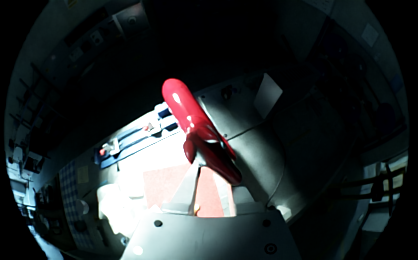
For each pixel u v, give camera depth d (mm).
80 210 369
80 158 539
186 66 1957
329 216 855
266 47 2136
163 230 63
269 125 548
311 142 495
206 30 1854
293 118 553
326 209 836
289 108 577
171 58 2099
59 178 475
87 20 700
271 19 1590
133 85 1903
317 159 458
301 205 299
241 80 648
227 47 2137
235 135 529
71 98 1340
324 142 485
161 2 1124
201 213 421
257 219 70
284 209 315
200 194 452
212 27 1617
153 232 60
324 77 1312
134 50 1329
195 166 164
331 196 802
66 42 688
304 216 958
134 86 1889
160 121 554
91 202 430
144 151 538
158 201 445
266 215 71
